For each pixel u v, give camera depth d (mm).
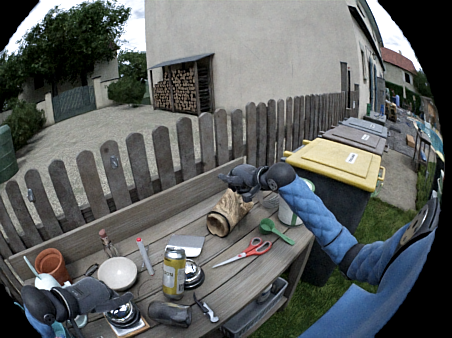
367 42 4026
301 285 1295
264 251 657
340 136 1350
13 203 498
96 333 369
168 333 414
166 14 6721
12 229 496
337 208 954
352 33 2710
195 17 5748
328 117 2117
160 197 819
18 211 519
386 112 6198
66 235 590
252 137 1263
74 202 693
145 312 473
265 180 528
